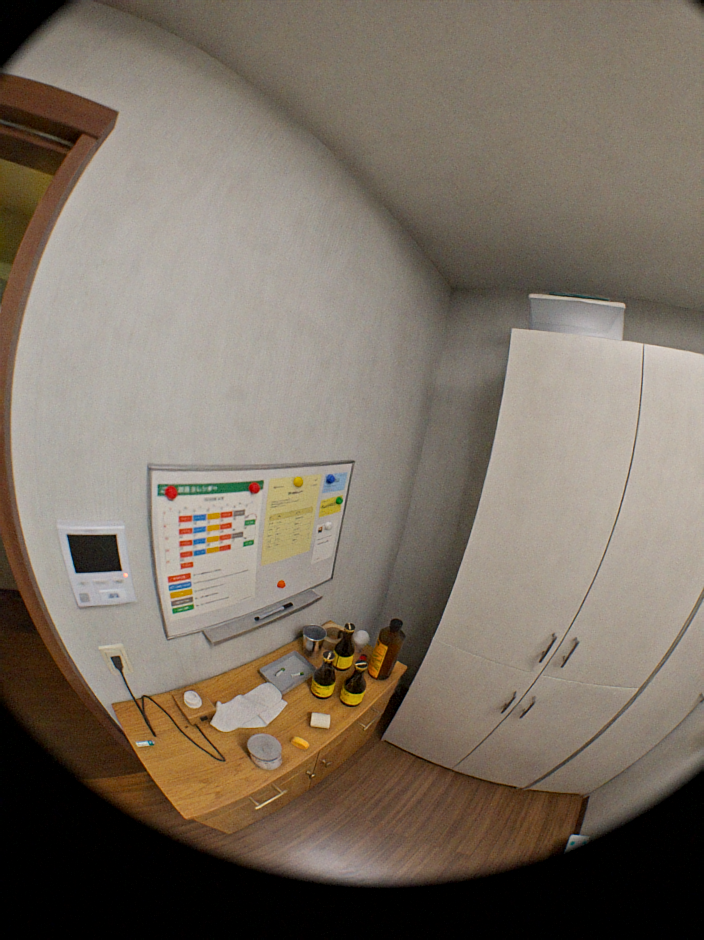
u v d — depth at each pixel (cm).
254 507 58.6
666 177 31.8
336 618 93.7
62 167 13.2
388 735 64.8
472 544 72.1
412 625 118.4
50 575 17.6
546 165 49.1
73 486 25.9
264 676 50.0
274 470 63.1
